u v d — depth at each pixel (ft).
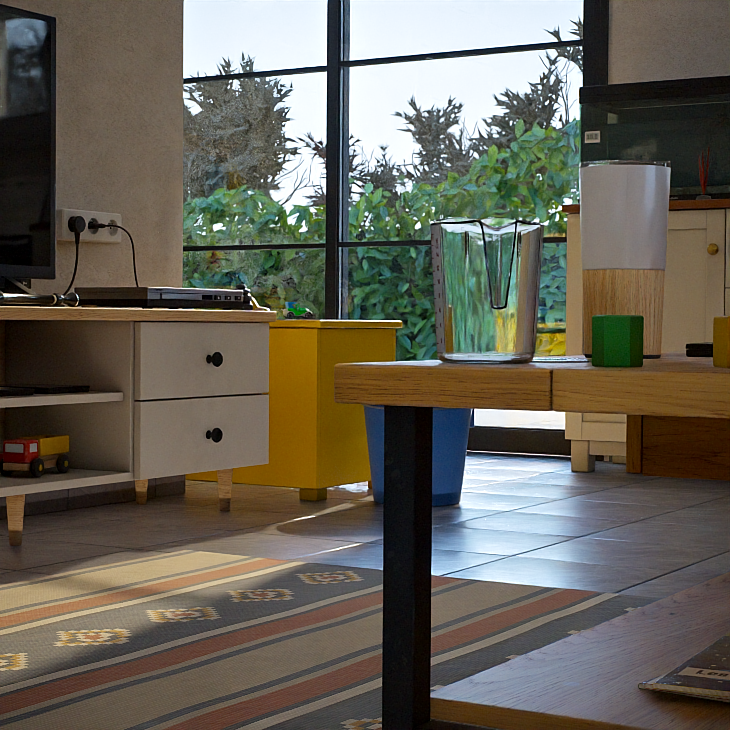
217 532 11.271
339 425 13.573
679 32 16.910
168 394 11.502
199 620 7.881
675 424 5.584
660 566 9.841
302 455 13.338
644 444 5.644
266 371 12.563
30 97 11.128
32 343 11.700
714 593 5.956
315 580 9.119
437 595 8.652
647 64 17.099
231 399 12.167
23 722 5.854
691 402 3.677
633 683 4.450
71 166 12.538
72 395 10.805
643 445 5.646
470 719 4.208
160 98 13.477
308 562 9.890
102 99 12.840
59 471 11.146
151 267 13.416
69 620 7.854
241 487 14.364
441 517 12.246
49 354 11.617
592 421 15.935
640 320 4.023
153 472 11.372
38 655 7.028
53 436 11.331
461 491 13.251
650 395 3.728
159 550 10.360
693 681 4.282
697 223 15.315
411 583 4.180
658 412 3.719
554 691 4.345
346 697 6.283
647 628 5.259
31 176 11.151
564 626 7.795
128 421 11.248
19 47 11.025
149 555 10.141
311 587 8.888
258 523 11.801
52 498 12.384
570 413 16.028
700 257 15.332
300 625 7.770
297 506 12.908
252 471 13.604
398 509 4.197
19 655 7.025
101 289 11.626
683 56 16.891
